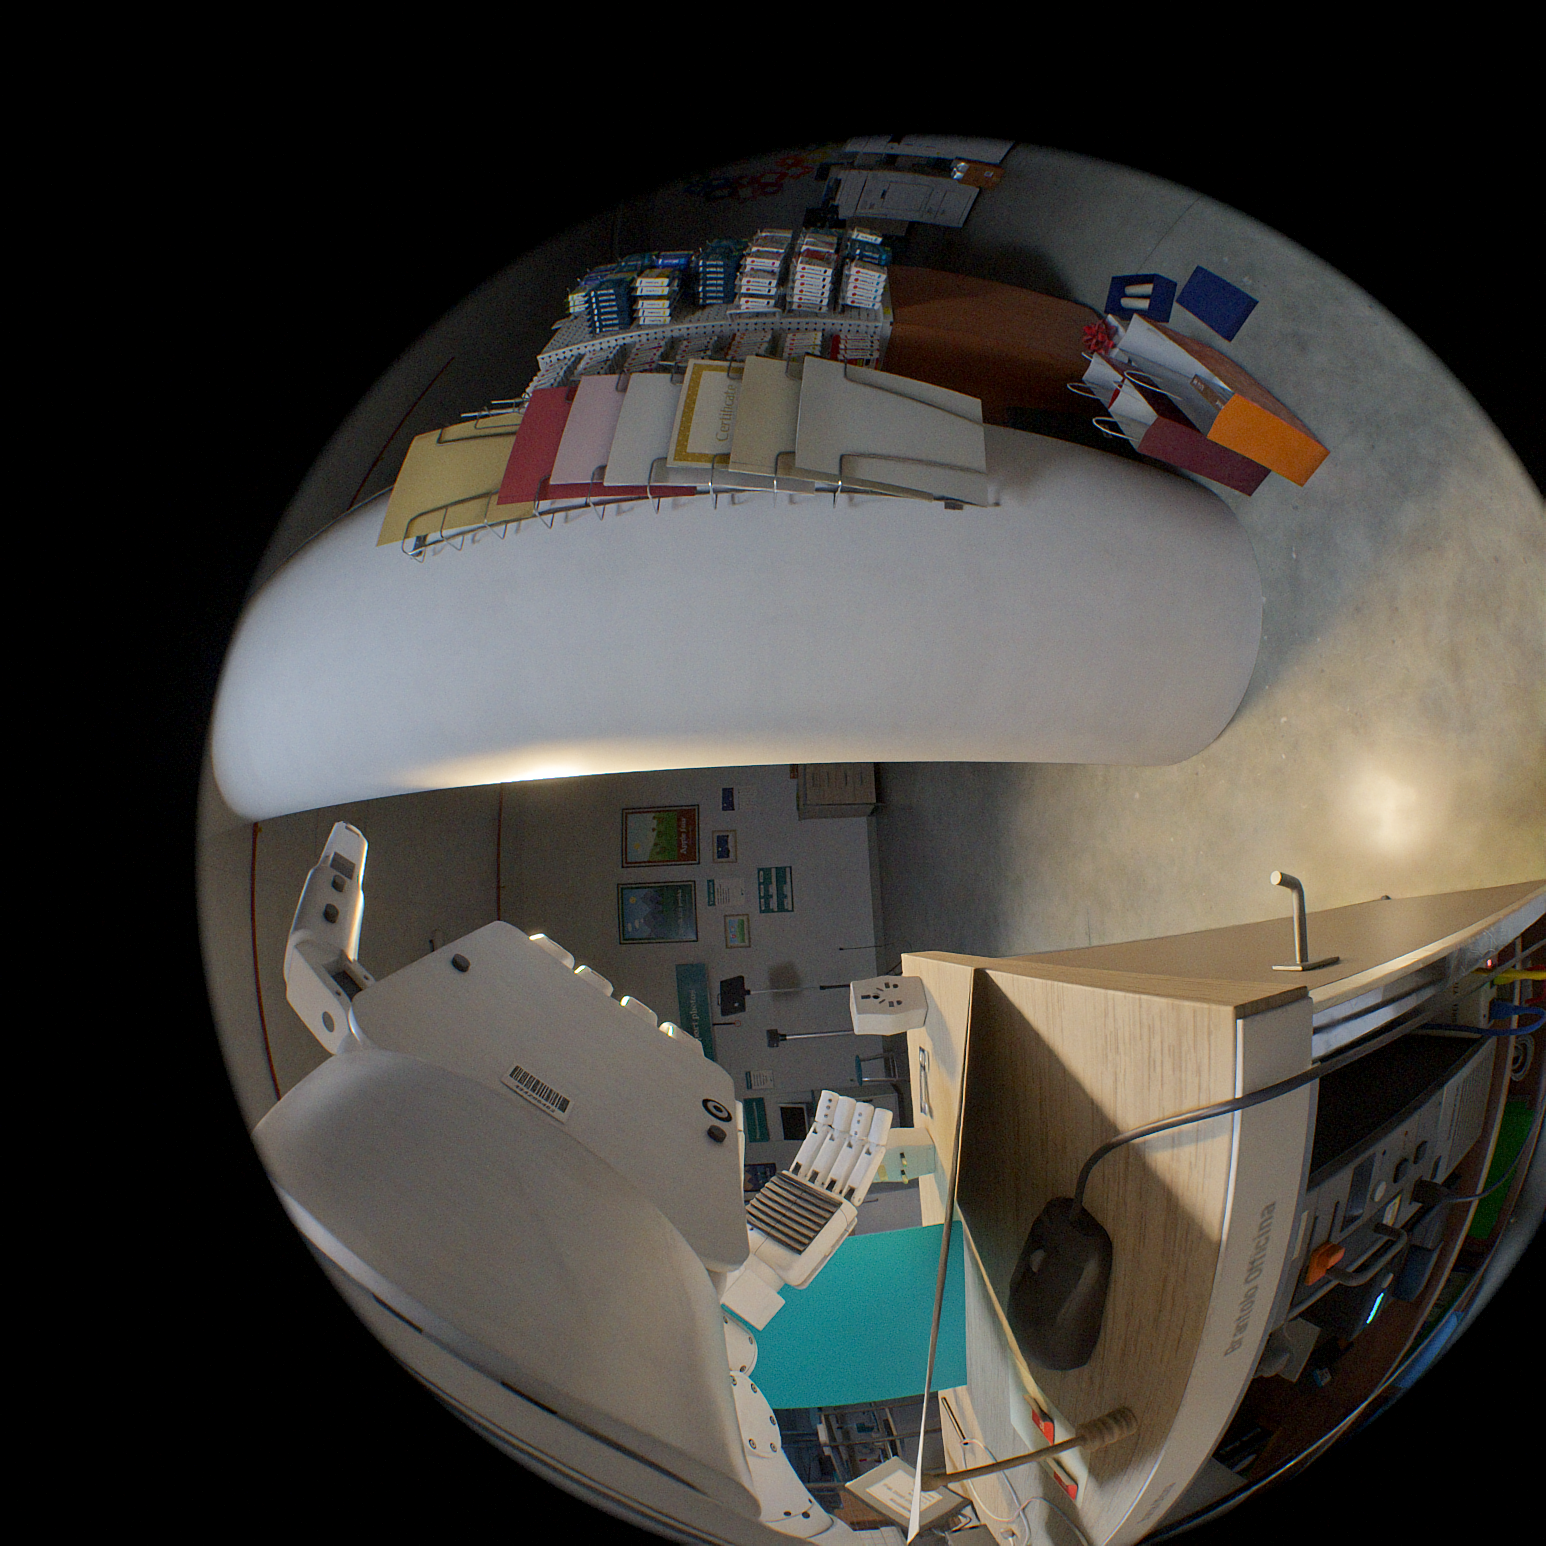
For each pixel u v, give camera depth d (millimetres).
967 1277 420
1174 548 998
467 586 696
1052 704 1138
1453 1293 298
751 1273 309
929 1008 517
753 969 5932
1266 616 1071
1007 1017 331
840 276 965
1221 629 1076
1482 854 597
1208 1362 131
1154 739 1294
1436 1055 281
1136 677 1111
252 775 618
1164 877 1572
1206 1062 160
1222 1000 162
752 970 5929
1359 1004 181
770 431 696
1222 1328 134
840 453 732
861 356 1030
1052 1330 198
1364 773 868
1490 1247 301
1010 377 1252
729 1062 5739
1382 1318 273
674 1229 51
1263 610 1076
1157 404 855
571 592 768
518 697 849
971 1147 405
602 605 797
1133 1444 145
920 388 772
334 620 588
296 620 529
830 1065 5989
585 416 604
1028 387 1292
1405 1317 239
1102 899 1922
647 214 2877
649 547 777
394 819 2904
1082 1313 197
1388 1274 219
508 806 5040
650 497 689
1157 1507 115
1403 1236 175
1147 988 211
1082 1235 211
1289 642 1018
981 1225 383
